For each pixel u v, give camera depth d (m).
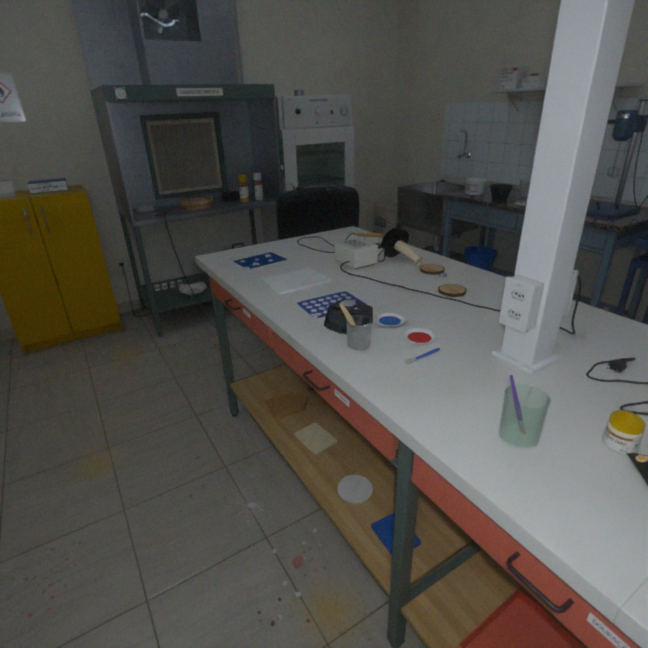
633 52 2.560
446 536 1.424
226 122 3.362
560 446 0.827
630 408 0.922
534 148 3.225
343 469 1.702
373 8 3.840
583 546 0.640
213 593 1.496
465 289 1.508
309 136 3.363
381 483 1.633
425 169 4.211
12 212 2.687
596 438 0.844
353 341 1.167
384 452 1.041
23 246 2.782
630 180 2.745
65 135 3.004
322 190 2.520
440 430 0.879
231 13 3.269
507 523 0.699
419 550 1.382
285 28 3.512
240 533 1.707
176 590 1.509
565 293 1.018
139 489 1.922
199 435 2.232
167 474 1.997
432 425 0.894
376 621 1.398
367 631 1.372
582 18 0.772
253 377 2.307
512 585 1.271
